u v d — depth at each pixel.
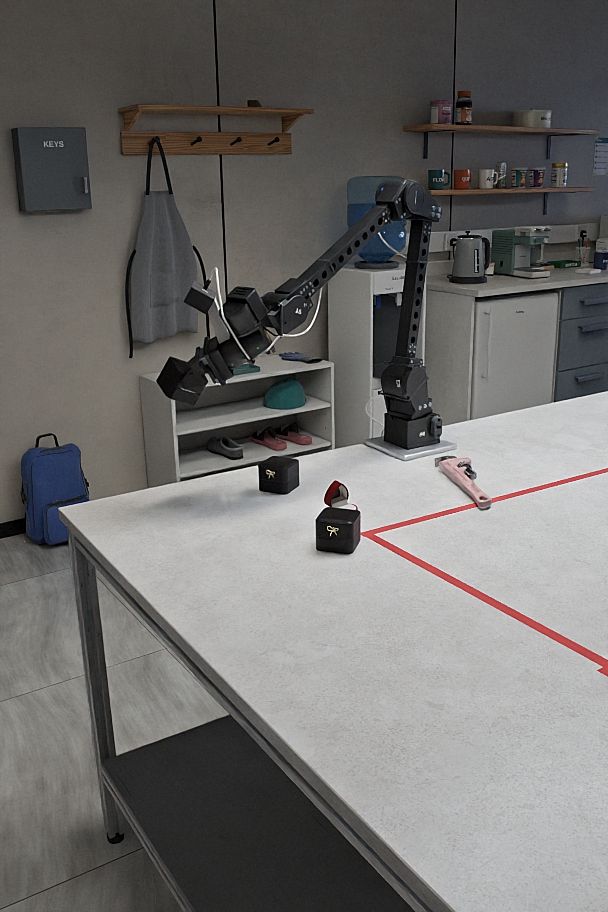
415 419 1.895
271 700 1.018
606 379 4.498
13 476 3.467
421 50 4.028
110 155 3.349
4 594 3.018
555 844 0.785
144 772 1.745
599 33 4.645
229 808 1.640
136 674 2.514
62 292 3.386
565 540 1.446
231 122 3.594
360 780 0.878
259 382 3.969
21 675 2.515
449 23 4.076
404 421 1.891
